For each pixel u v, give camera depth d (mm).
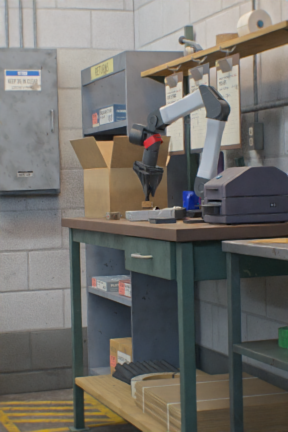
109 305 5808
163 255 3486
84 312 5804
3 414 5162
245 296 4485
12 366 5674
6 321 5660
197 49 4559
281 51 4075
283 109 4081
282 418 3658
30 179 5567
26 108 5555
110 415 5067
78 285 4775
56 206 5744
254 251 3069
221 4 4651
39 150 5581
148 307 4995
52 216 5737
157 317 5011
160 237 3465
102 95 5779
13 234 5667
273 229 3426
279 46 3953
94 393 4453
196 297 5064
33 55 5564
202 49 4567
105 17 5822
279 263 3527
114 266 5815
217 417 3586
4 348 5659
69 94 5760
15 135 5537
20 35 5637
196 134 4205
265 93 4228
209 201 3610
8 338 5665
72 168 5774
